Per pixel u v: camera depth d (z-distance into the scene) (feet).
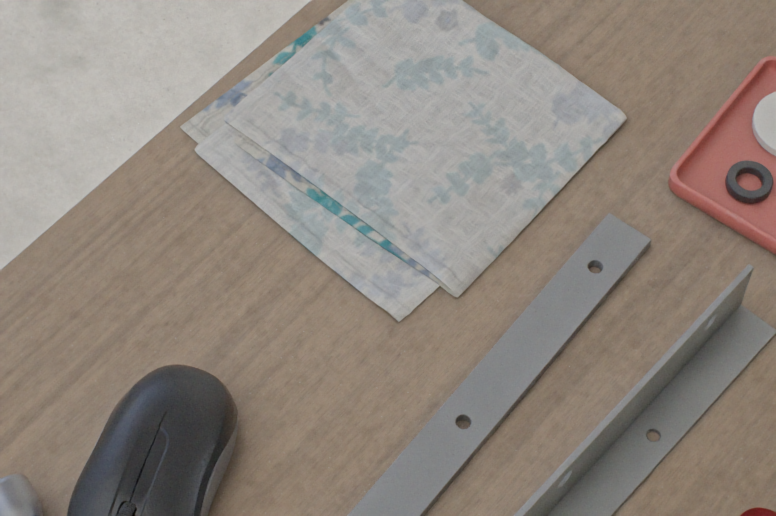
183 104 6.227
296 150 2.646
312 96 2.707
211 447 2.272
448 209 2.581
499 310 2.496
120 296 2.515
